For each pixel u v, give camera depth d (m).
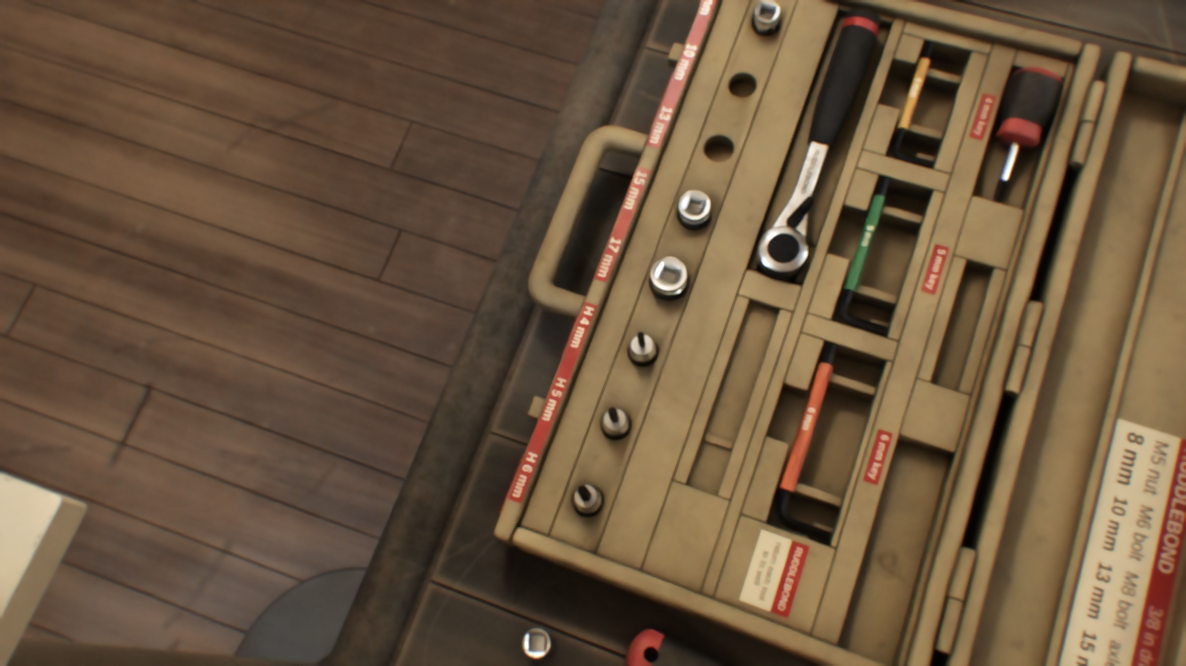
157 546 1.664
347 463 1.678
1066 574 0.695
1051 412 0.731
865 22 0.785
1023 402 0.705
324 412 1.706
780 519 0.702
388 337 1.735
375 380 1.715
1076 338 0.745
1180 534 0.702
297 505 1.665
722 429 0.731
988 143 0.784
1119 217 0.768
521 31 1.886
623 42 0.853
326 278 1.775
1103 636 0.688
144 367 1.754
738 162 0.781
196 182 1.848
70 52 1.945
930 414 0.715
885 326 0.740
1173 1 0.824
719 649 0.710
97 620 1.638
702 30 0.806
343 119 1.862
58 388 1.755
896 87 0.813
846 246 0.778
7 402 1.755
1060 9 0.830
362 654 0.728
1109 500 0.712
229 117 1.881
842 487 0.727
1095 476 0.711
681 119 0.795
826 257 0.754
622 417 0.717
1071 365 0.740
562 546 0.701
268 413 1.713
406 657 0.725
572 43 1.871
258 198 1.829
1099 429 0.724
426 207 1.799
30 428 1.738
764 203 0.769
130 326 1.777
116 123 1.894
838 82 0.775
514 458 0.759
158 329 1.772
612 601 0.725
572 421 0.733
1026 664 0.686
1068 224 0.739
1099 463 0.713
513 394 0.774
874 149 0.775
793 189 0.780
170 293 1.789
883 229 0.780
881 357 0.730
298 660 1.577
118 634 1.629
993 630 0.693
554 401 0.730
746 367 0.743
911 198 0.785
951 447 0.708
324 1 1.936
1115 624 0.689
